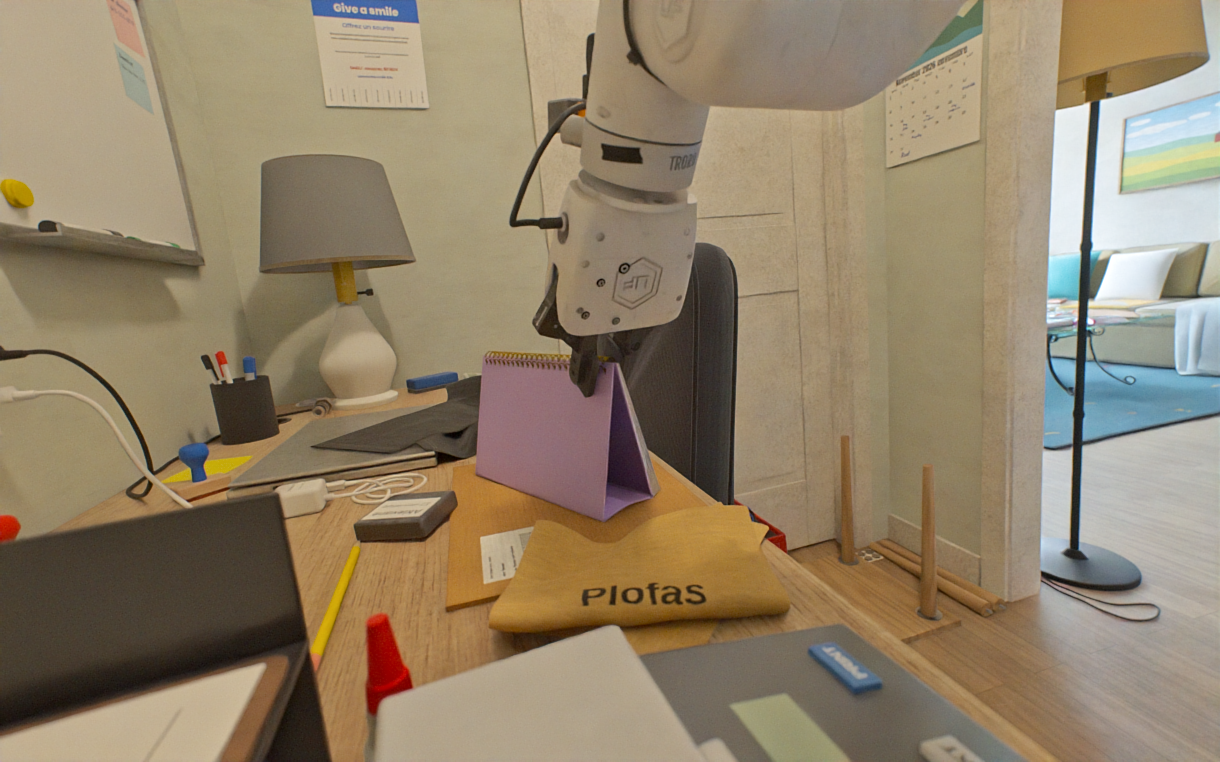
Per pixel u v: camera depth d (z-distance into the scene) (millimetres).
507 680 186
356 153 1233
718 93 236
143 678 198
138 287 816
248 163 1176
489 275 1352
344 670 299
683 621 307
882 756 175
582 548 393
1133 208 4516
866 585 1550
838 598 320
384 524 451
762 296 1660
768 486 1752
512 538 429
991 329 1375
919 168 1529
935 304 1540
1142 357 3799
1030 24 1224
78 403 659
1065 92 1540
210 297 1049
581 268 356
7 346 574
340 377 1045
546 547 380
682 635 293
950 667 1242
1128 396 3162
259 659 204
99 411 537
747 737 177
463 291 1339
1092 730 1063
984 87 1324
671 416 623
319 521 514
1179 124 4183
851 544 1661
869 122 1612
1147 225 4446
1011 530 1414
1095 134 1394
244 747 160
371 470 627
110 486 694
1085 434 2599
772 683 205
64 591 188
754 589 307
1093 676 1189
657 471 548
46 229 600
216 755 157
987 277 1366
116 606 193
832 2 224
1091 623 1348
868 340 1693
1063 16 1302
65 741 170
